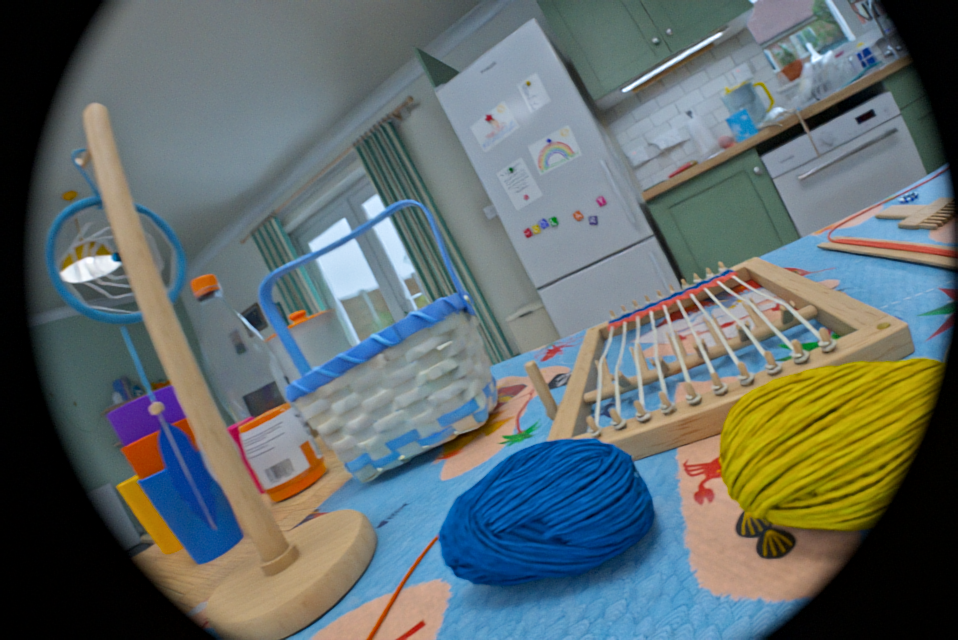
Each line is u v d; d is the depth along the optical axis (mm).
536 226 1914
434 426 342
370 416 343
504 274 2765
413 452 353
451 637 144
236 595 208
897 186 1391
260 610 182
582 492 141
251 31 1791
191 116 2104
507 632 135
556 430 255
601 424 269
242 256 3807
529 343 2281
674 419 199
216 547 338
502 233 2724
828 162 1444
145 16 1382
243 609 188
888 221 329
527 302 2471
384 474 375
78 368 3195
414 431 344
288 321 3673
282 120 2614
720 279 379
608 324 434
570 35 2059
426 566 201
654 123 2256
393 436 345
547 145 1843
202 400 233
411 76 2792
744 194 1654
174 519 328
